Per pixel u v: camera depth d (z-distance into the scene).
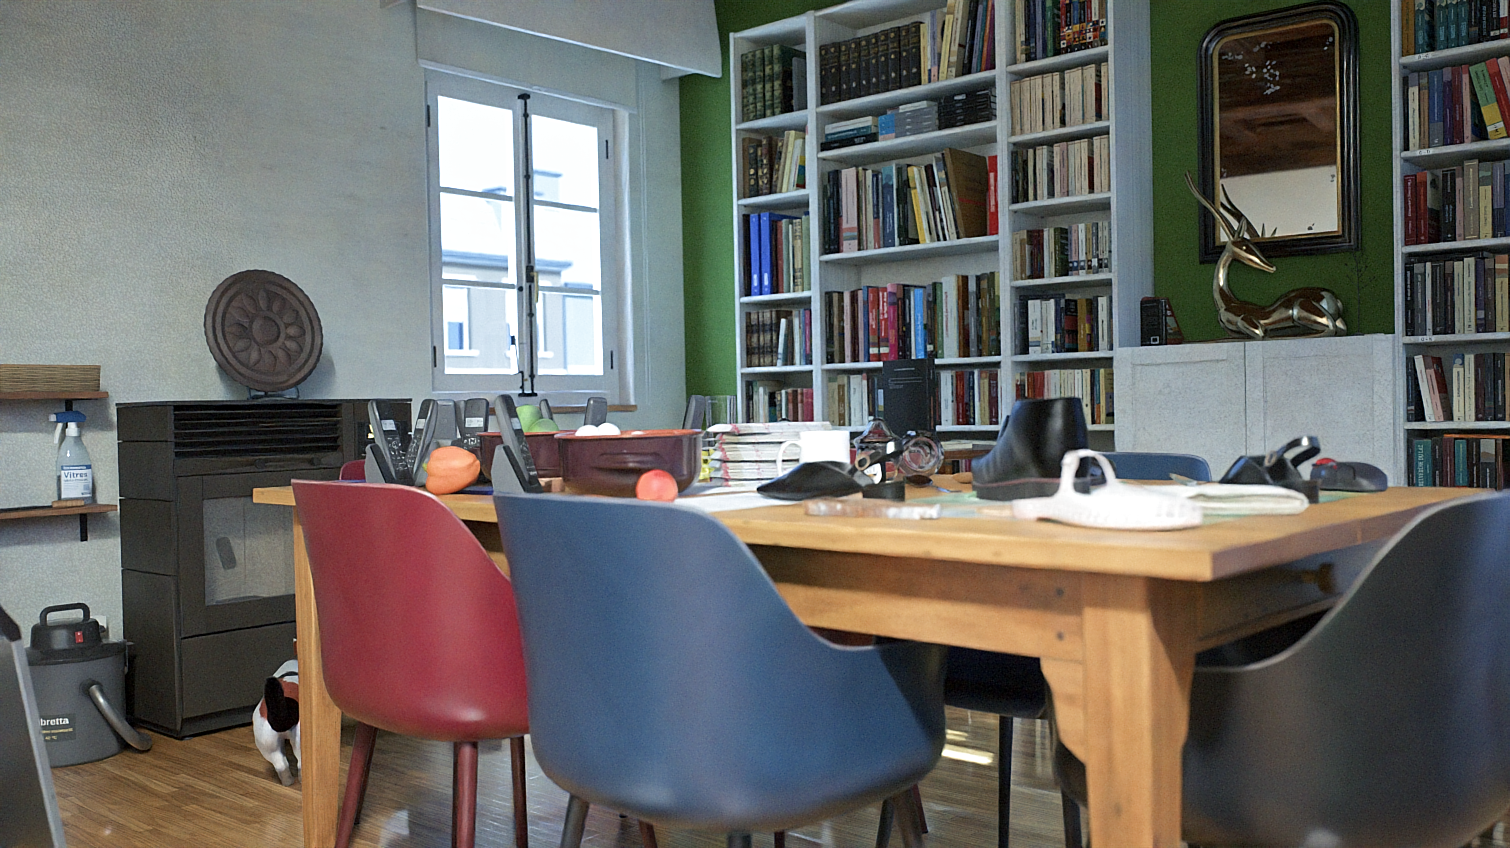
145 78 3.861
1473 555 1.261
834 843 2.628
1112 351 4.043
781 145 4.930
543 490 2.086
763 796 1.438
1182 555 1.175
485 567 1.864
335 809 2.480
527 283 5.036
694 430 2.095
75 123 3.708
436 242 4.731
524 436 2.081
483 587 1.869
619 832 2.725
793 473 1.846
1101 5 4.057
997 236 4.298
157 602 3.565
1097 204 4.195
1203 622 1.351
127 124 3.820
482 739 1.923
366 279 4.430
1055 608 1.325
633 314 5.398
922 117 4.494
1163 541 1.233
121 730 3.345
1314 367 3.628
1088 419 4.126
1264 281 3.999
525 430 2.446
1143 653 1.247
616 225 5.430
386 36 4.496
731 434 2.218
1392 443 3.494
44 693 3.314
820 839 2.654
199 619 3.561
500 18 4.506
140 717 3.654
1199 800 1.363
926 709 1.608
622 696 1.484
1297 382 3.659
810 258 4.855
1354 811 1.280
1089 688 1.288
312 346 4.007
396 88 4.525
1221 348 3.791
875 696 1.527
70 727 3.333
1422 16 3.467
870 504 1.577
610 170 5.410
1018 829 2.690
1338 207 3.822
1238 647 1.810
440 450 2.173
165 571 3.528
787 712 1.443
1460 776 1.299
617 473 1.936
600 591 1.481
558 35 4.686
